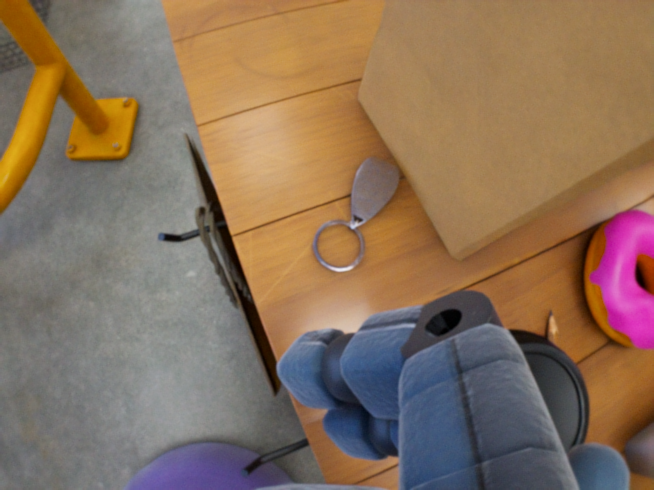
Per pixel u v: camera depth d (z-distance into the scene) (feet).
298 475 3.395
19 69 3.985
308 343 0.276
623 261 0.731
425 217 0.830
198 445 3.225
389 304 0.779
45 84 2.618
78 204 3.713
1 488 2.938
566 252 0.855
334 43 0.910
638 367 0.814
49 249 3.571
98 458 3.189
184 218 3.817
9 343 3.301
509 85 0.477
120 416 3.315
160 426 3.346
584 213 0.888
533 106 0.451
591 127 0.376
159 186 3.860
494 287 0.813
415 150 0.774
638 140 0.323
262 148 0.823
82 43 4.157
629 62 0.298
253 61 0.872
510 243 0.841
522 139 0.496
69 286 3.520
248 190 0.798
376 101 0.806
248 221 0.783
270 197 0.800
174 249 3.736
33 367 3.290
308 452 3.456
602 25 0.308
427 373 0.164
